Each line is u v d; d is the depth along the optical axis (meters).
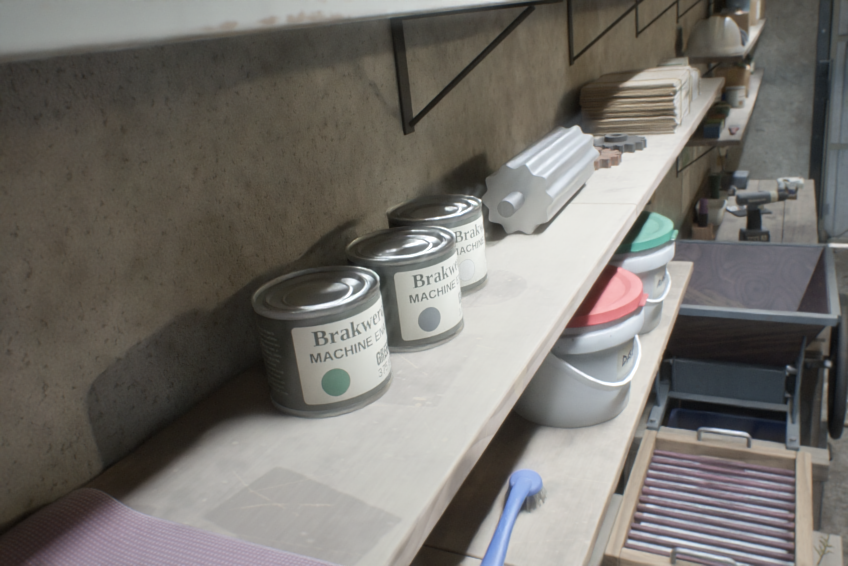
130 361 0.535
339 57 0.761
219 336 0.619
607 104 1.471
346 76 0.775
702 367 2.022
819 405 2.421
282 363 0.543
